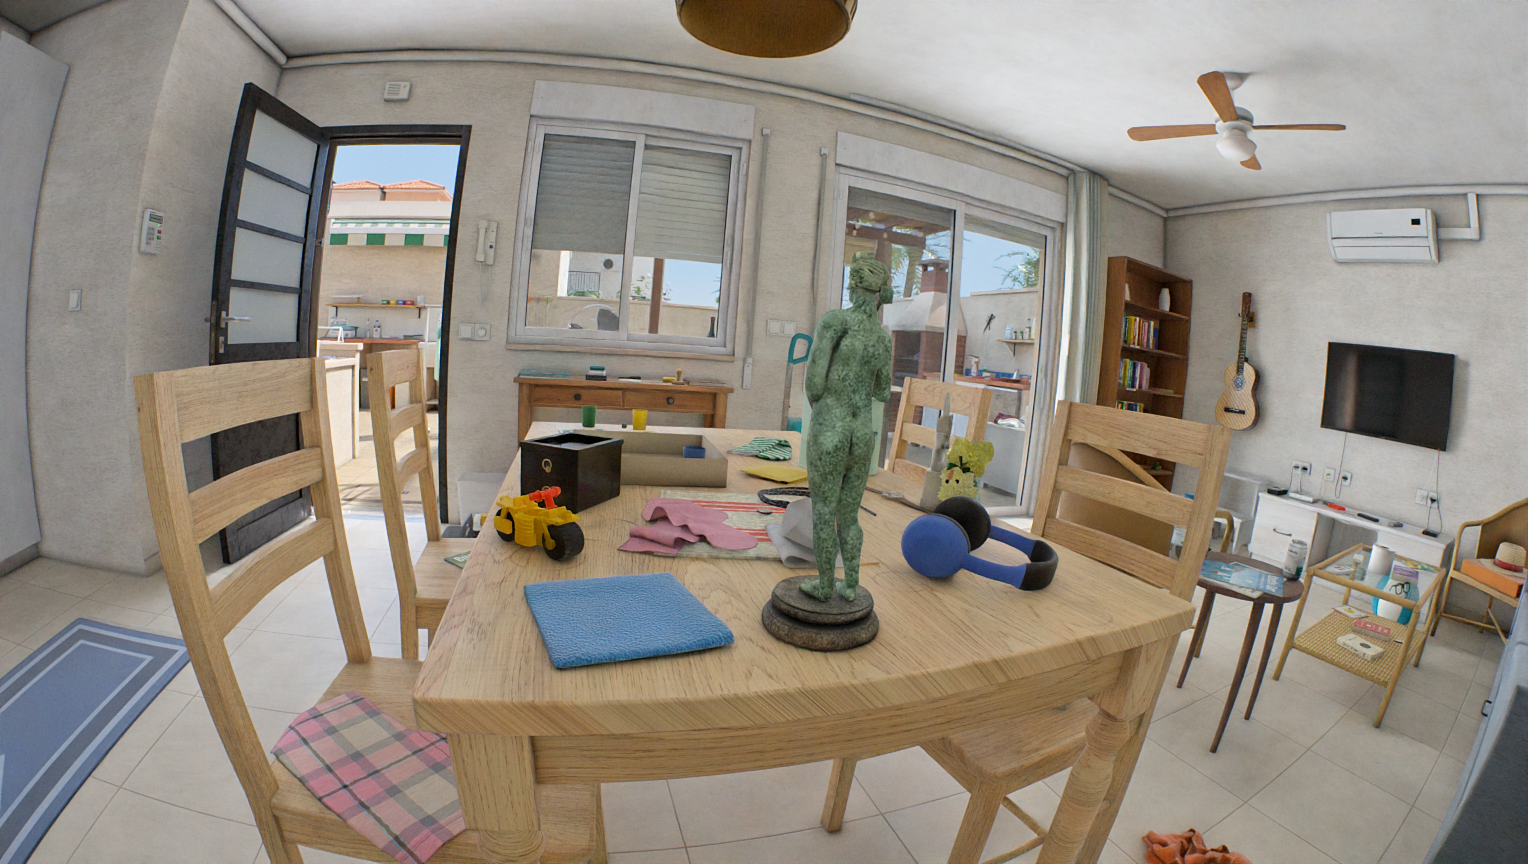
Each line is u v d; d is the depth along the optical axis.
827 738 0.488
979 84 2.711
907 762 1.383
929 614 0.572
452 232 2.729
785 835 1.110
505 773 0.387
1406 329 2.173
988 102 2.911
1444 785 0.723
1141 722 0.867
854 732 0.495
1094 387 3.785
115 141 1.281
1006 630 0.535
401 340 6.691
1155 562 0.920
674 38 2.553
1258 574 1.346
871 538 0.821
